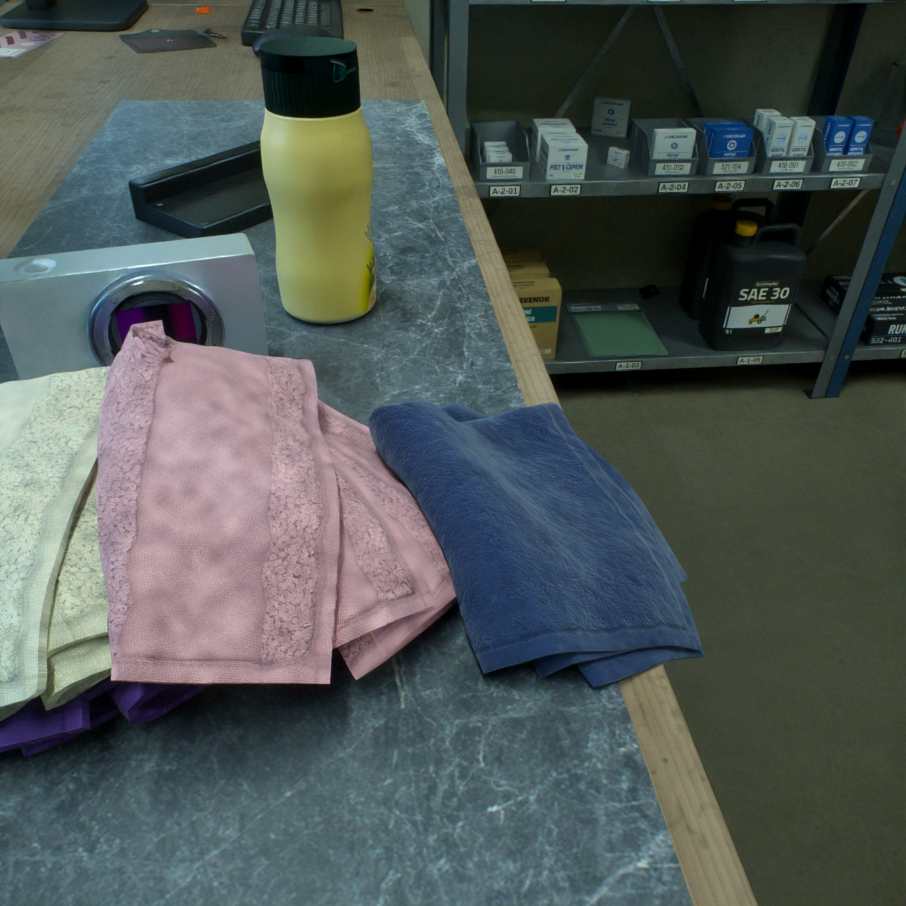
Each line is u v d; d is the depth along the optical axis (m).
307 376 0.370
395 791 0.279
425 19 1.914
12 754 0.287
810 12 2.002
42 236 0.633
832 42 2.036
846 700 1.429
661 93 2.073
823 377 2.143
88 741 0.292
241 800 0.275
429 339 0.522
